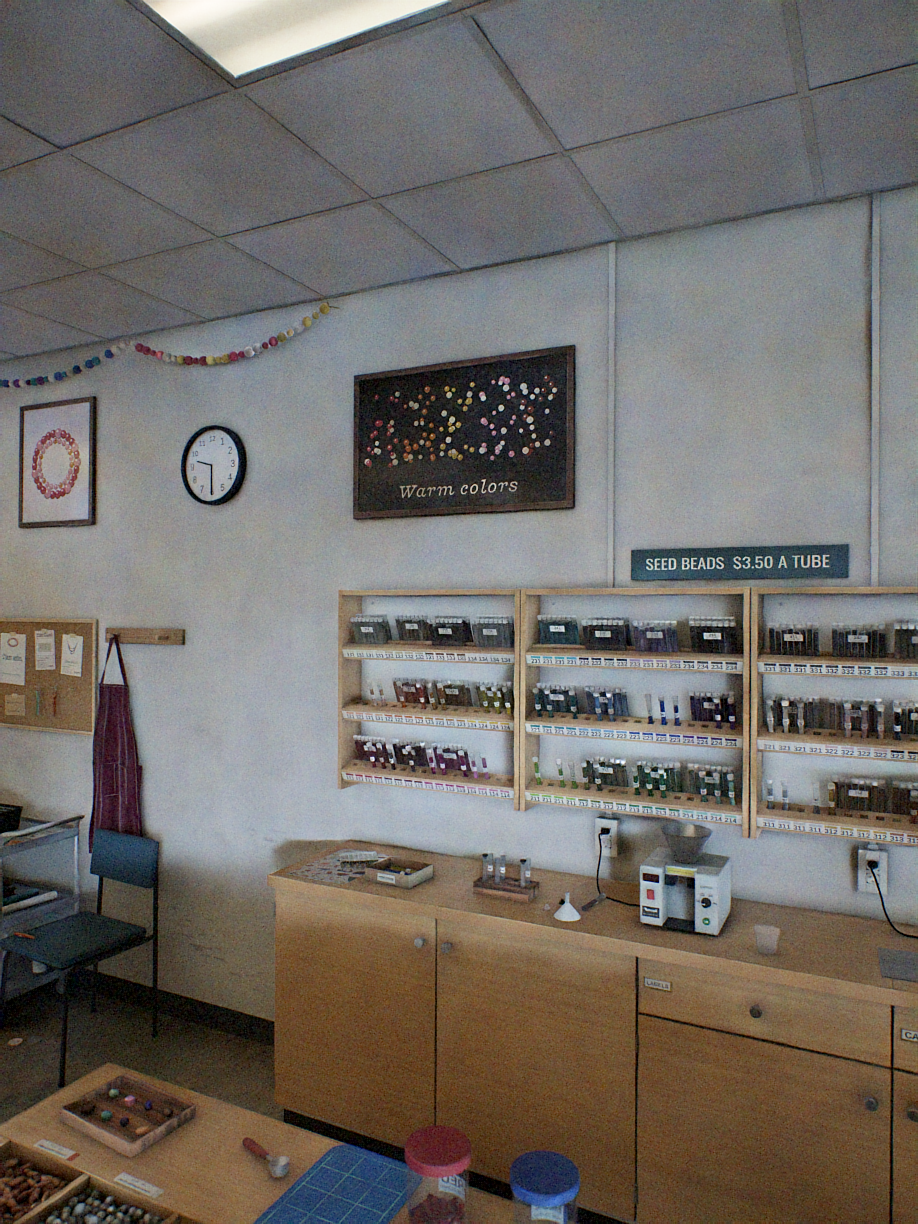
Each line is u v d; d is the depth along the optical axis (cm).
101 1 173.9
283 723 350.0
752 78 198.1
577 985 241.9
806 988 213.2
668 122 216.4
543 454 297.3
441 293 317.5
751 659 253.2
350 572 335.4
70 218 271.0
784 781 248.7
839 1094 211.2
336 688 338.2
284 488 350.1
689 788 274.4
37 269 312.2
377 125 217.9
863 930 242.3
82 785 403.4
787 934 239.1
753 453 267.4
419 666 319.4
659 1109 231.3
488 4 173.9
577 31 182.3
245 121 216.9
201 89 203.6
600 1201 238.6
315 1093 282.7
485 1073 254.7
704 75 197.1
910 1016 204.4
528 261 301.8
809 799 258.2
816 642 247.0
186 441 374.4
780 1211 217.3
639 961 234.1
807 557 258.8
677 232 278.2
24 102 209.4
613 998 237.1
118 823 389.3
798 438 261.4
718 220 270.2
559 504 294.0
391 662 324.9
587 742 289.8
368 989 273.4
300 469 346.5
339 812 337.4
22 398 423.6
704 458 274.1
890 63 192.4
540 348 299.6
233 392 362.5
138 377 387.7
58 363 411.9
